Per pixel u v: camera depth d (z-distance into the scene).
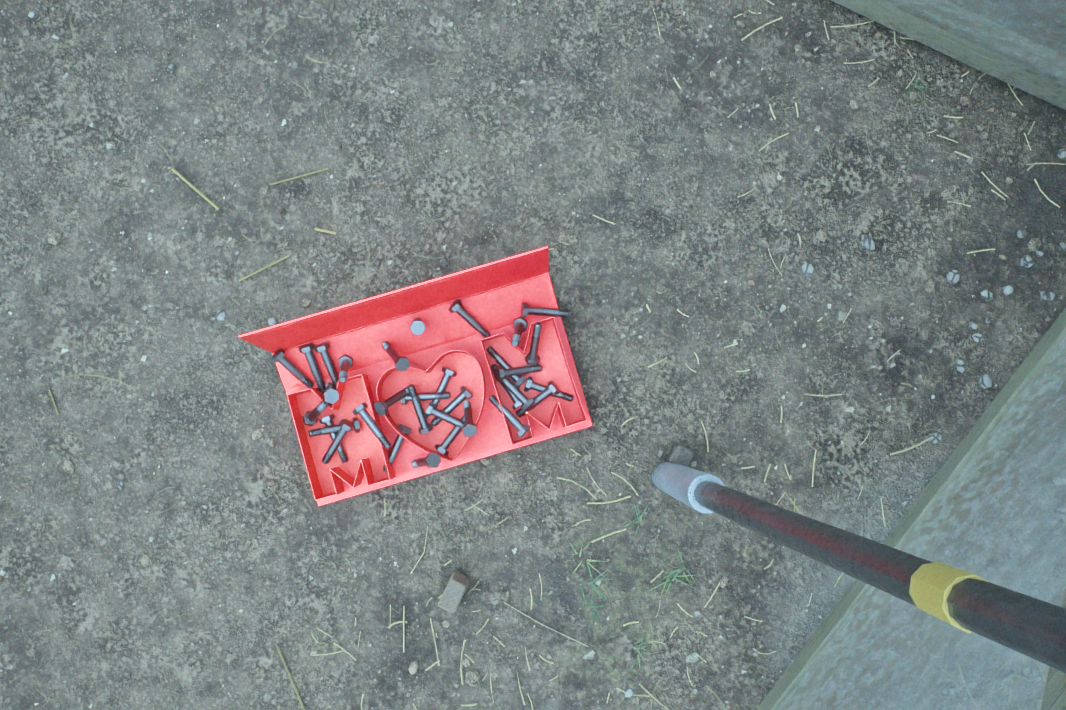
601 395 1.813
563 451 1.809
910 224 1.824
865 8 1.779
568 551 1.802
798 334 1.816
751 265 1.822
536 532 1.803
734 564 1.800
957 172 1.827
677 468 1.593
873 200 1.826
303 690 1.791
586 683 1.792
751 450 1.808
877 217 1.825
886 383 1.813
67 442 1.808
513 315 1.804
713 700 1.790
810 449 1.809
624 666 1.793
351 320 1.709
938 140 1.830
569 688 1.791
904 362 1.815
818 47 1.838
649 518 1.803
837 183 1.827
